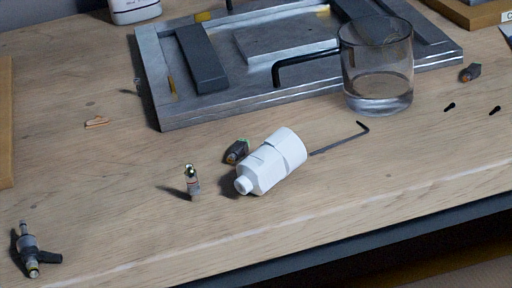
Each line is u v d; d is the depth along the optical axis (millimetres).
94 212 801
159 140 908
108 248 747
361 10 1082
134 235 759
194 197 787
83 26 1254
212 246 735
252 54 1022
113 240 756
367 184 778
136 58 1115
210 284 782
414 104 898
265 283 1337
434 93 913
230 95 935
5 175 860
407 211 776
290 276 1343
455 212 821
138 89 1002
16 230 793
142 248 740
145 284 736
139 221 777
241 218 759
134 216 786
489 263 1298
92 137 936
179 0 1291
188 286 776
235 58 1045
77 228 781
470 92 904
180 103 935
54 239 771
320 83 936
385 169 795
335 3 1122
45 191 848
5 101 1022
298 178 803
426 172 781
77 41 1203
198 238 741
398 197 764
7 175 859
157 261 727
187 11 1243
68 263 735
